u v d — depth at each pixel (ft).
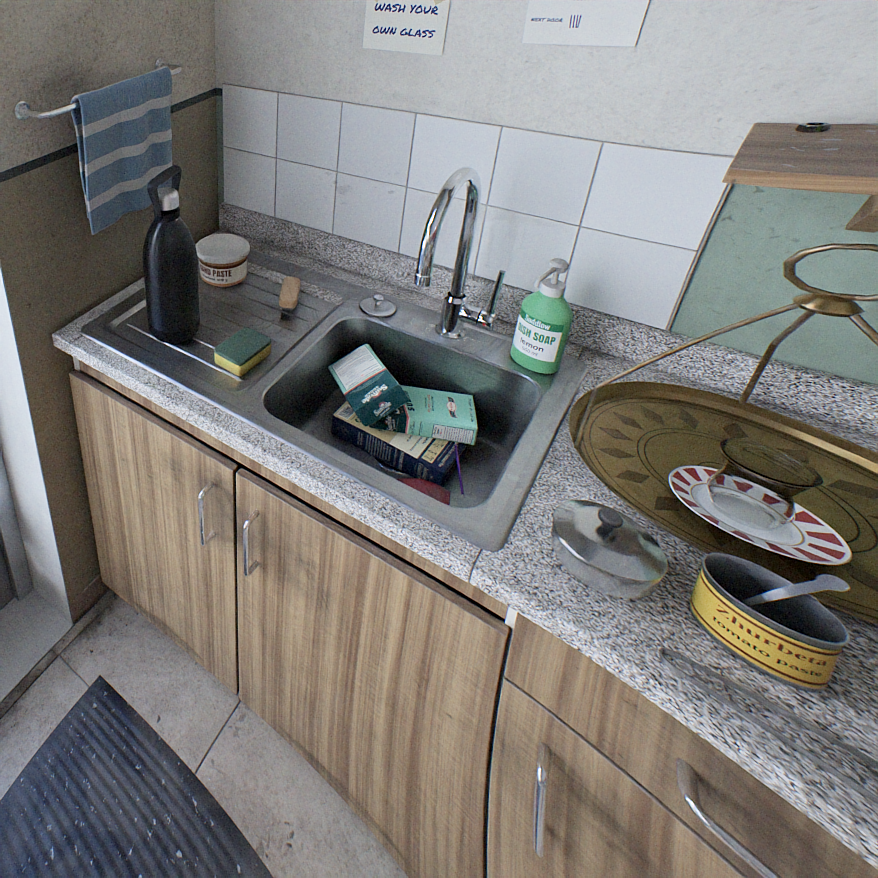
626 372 2.923
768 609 2.558
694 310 3.530
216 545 4.105
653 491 3.008
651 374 3.669
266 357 3.994
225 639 4.509
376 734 3.747
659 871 2.846
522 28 3.517
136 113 4.032
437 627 3.083
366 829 4.419
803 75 2.997
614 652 2.461
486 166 3.898
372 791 3.991
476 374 3.890
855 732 2.412
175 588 4.708
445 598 2.979
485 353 3.884
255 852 4.339
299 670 4.033
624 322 3.711
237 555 3.990
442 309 4.012
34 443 4.619
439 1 3.725
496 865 3.474
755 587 2.548
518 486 3.041
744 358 3.442
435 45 3.834
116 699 5.033
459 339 4.013
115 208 4.159
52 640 5.459
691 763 2.546
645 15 3.180
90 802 4.549
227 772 4.632
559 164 3.633
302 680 4.054
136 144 4.098
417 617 3.146
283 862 4.315
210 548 4.168
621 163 3.443
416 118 4.064
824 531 2.859
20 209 3.904
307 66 4.442
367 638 3.465
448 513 2.938
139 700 5.029
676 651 2.486
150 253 3.864
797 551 2.785
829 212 3.122
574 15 3.338
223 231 5.458
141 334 4.274
